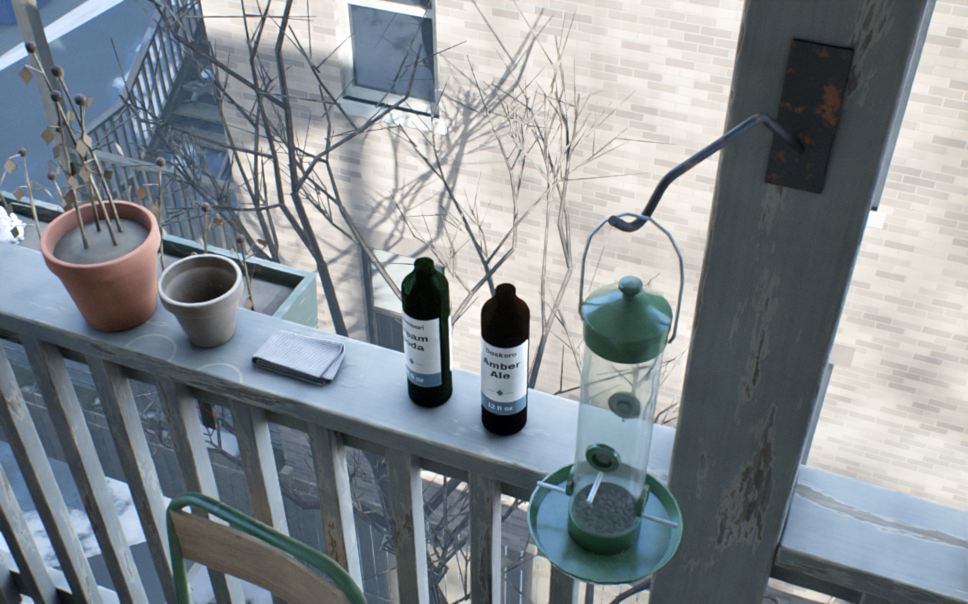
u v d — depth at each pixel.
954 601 1.217
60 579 2.289
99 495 1.902
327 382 1.474
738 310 1.080
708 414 1.182
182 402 1.621
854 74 0.889
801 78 0.904
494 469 1.378
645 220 0.804
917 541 1.276
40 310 1.584
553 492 1.063
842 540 1.277
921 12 0.841
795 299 1.047
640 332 0.835
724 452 1.208
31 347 1.668
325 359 1.484
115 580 2.059
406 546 1.618
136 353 1.519
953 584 1.231
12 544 2.133
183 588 1.764
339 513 1.631
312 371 1.466
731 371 1.132
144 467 1.791
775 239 1.014
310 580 1.577
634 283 0.838
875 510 1.311
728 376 1.138
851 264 1.001
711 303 1.087
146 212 1.533
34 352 1.673
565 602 1.553
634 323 0.837
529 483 1.369
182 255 1.831
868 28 0.862
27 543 2.149
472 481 1.462
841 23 0.867
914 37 0.854
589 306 0.859
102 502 1.915
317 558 1.534
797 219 0.992
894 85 0.882
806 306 1.047
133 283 1.495
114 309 1.511
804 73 0.900
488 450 1.381
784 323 1.069
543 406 1.441
